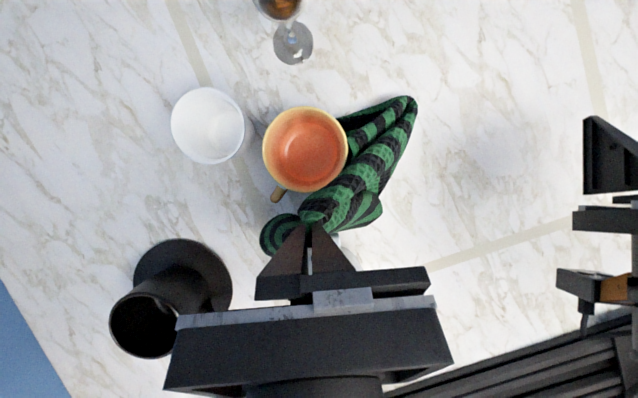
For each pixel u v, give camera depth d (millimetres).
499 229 369
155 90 343
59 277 383
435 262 377
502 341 396
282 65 338
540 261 376
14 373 362
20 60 338
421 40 332
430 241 372
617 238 370
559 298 385
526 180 359
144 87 343
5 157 357
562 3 325
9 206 368
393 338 90
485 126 348
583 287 244
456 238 372
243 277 382
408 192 362
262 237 289
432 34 331
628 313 388
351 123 337
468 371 392
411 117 299
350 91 342
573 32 330
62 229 372
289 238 162
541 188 360
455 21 329
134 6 328
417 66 337
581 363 367
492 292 384
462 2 325
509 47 333
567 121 347
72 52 336
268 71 339
